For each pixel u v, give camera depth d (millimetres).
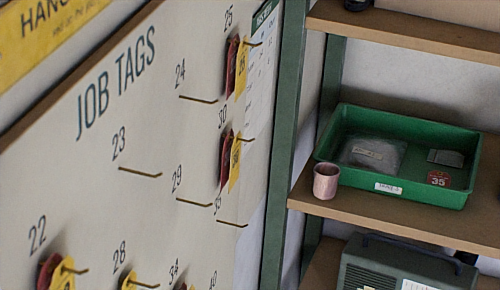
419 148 2002
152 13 1025
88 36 934
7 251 824
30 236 861
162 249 1235
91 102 924
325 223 2338
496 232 1776
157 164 1145
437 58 2047
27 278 873
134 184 1085
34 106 858
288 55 1678
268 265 1913
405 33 1603
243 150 1581
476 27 1637
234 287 1762
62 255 937
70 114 885
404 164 1946
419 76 2079
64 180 904
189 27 1148
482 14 1623
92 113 932
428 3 1648
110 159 1001
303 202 1818
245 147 1589
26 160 821
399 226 1776
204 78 1248
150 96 1073
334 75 2099
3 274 826
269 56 1610
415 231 1770
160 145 1141
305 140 2107
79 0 882
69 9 866
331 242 2325
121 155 1028
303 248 2388
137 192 1101
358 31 1618
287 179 1802
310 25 1641
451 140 2000
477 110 2075
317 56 2031
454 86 2065
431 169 1937
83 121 916
